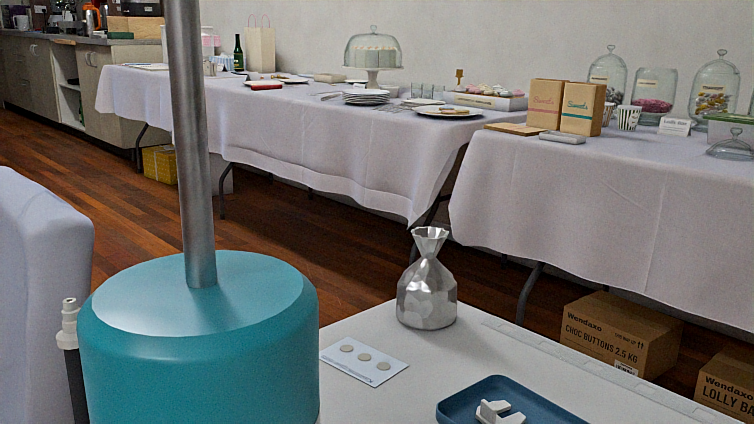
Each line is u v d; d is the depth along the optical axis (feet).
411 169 6.734
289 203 11.898
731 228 4.444
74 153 15.851
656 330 6.091
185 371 0.647
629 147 5.362
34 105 19.973
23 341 2.714
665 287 4.865
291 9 12.055
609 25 7.457
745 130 6.420
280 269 0.834
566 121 5.981
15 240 2.704
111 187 12.749
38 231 2.509
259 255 0.884
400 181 6.919
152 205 11.581
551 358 1.928
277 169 8.670
